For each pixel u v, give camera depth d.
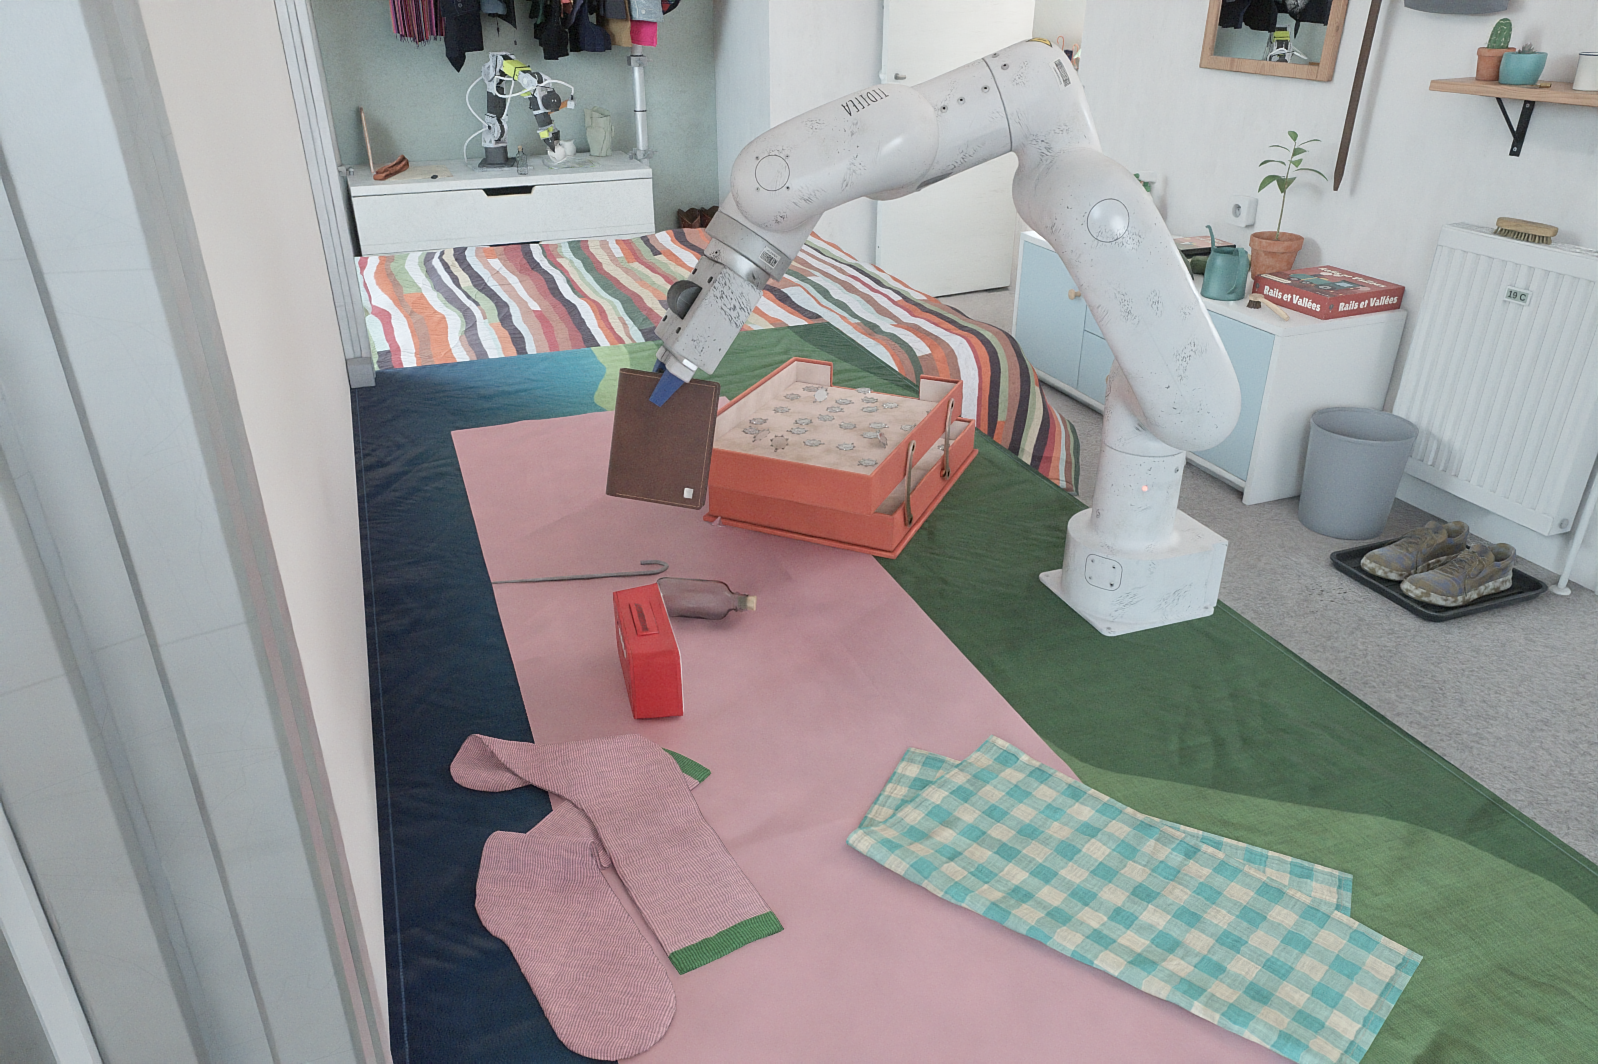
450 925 0.787
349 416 1.588
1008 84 0.918
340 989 0.212
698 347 0.949
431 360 2.449
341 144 4.486
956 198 4.679
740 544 1.292
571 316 2.749
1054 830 0.863
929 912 0.794
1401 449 2.708
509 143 4.706
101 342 0.152
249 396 0.548
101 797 0.179
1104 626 1.122
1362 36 2.915
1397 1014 0.721
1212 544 1.126
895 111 0.885
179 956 0.200
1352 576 2.642
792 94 4.342
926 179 0.948
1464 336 2.676
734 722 0.991
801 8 4.221
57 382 0.161
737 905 0.792
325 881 0.205
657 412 1.001
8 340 0.157
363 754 0.853
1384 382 2.995
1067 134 0.943
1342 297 2.837
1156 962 0.748
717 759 0.945
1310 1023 0.708
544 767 0.919
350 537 1.139
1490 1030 0.711
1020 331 3.889
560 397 1.731
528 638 1.115
